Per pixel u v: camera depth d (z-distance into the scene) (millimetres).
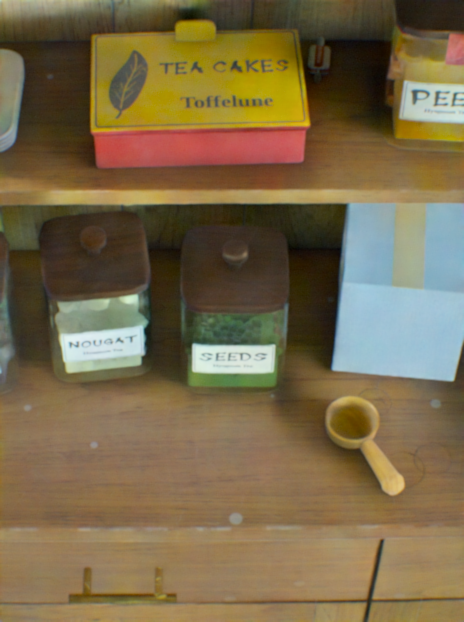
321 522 1688
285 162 1539
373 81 1612
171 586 1812
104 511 1691
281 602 1854
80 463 1727
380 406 1780
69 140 1554
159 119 1495
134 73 1533
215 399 1782
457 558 1776
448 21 1435
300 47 1641
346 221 1770
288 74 1536
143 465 1727
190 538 1694
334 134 1565
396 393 1792
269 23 1631
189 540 1698
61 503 1696
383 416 1772
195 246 1709
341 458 1737
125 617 1873
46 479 1714
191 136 1502
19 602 1846
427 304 1695
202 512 1693
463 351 1829
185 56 1549
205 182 1523
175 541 1729
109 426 1758
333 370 1810
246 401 1781
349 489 1713
